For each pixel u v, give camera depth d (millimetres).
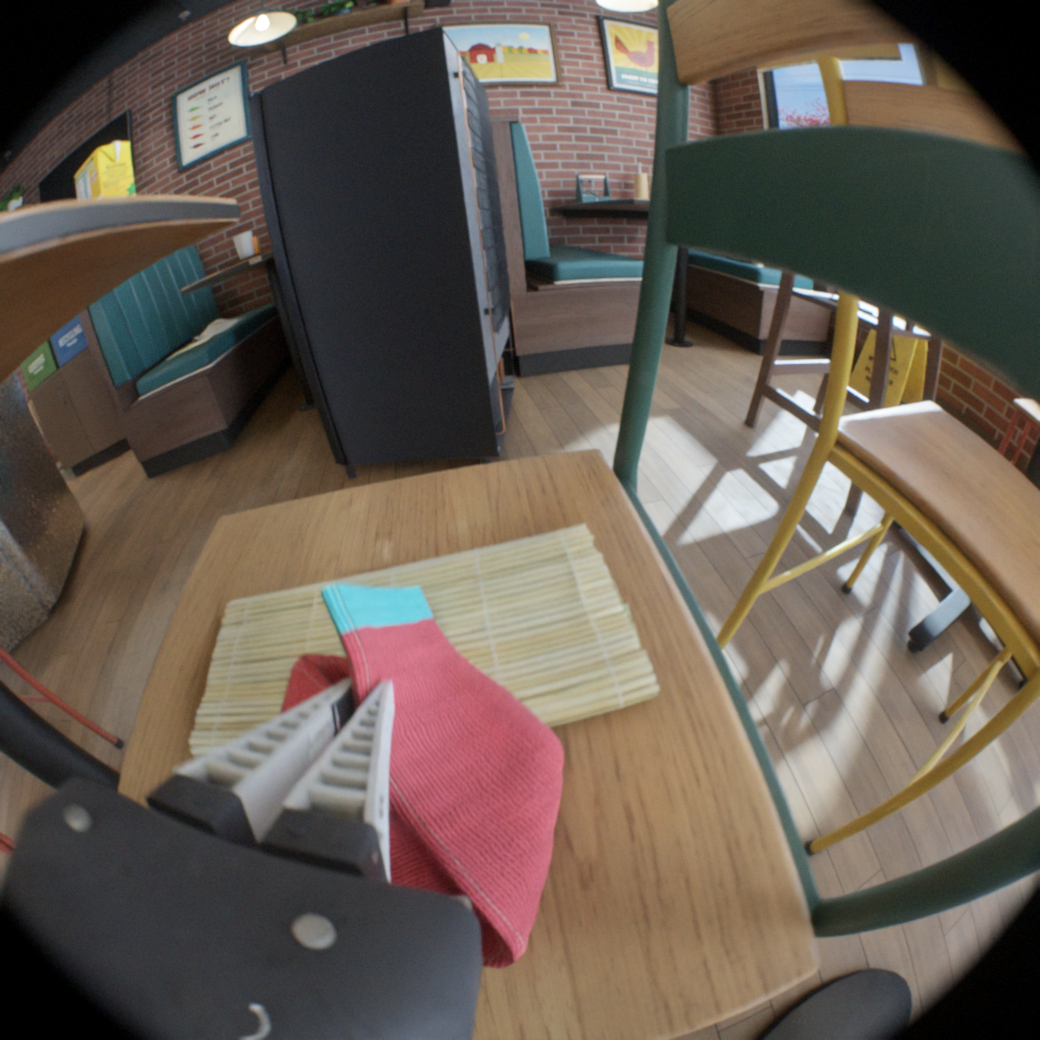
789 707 566
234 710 176
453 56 498
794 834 126
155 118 934
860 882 298
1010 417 765
